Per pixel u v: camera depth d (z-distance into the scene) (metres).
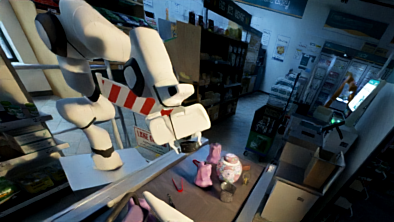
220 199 0.833
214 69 3.354
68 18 0.524
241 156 3.088
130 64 0.477
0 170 1.408
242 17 3.071
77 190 0.938
